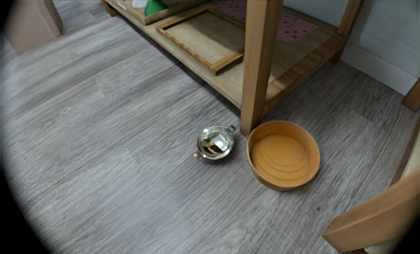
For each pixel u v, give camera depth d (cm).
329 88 71.6
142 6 92.5
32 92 77.4
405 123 59.8
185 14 81.6
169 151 57.7
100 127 64.2
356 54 75.2
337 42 68.4
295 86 59.9
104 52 93.3
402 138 56.3
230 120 64.1
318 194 47.9
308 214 45.0
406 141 55.5
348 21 66.9
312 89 71.6
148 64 85.1
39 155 57.4
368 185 48.2
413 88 59.1
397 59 64.9
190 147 58.3
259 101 47.4
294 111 65.4
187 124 63.8
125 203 48.3
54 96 75.0
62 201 48.2
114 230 44.0
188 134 61.3
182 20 79.2
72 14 128.4
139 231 43.9
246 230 43.6
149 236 43.2
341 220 36.9
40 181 51.6
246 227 44.1
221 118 64.8
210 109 67.4
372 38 68.5
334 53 70.8
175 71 81.3
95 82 79.2
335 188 48.5
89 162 55.9
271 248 40.9
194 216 46.1
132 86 76.5
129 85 77.0
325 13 77.8
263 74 40.9
